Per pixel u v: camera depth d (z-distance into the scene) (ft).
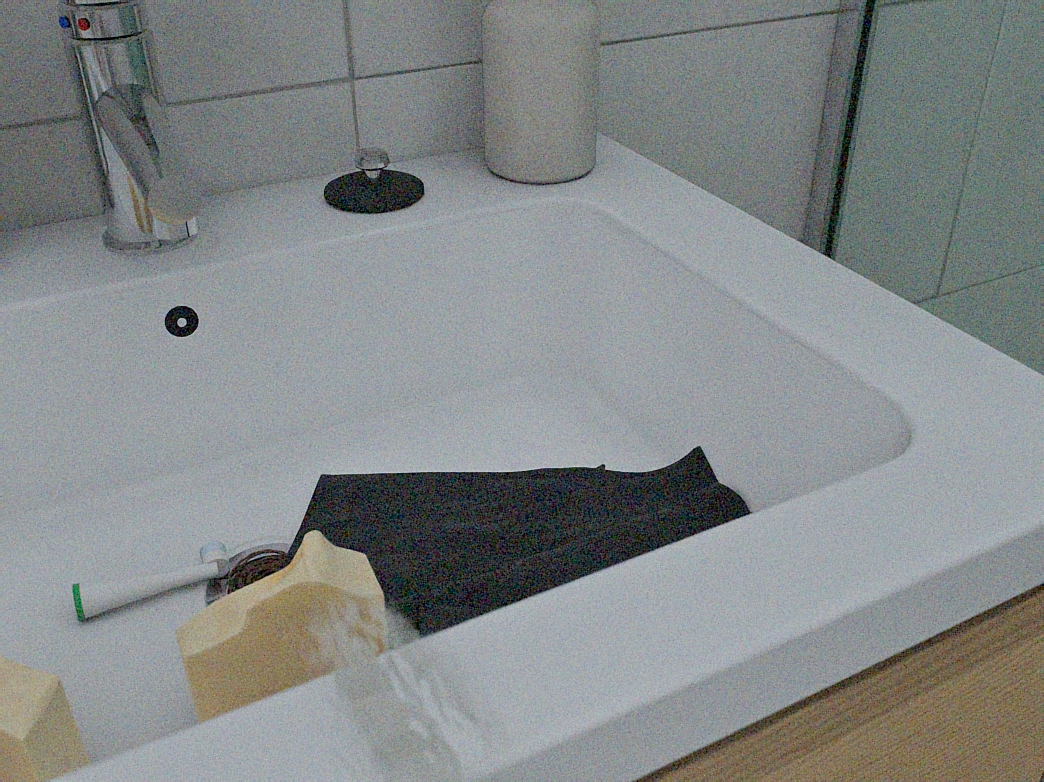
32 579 1.661
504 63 1.995
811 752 1.217
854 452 1.506
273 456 1.942
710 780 1.131
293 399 1.946
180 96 1.966
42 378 1.723
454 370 2.090
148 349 1.790
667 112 2.531
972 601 1.213
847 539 1.173
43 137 1.887
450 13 2.141
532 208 2.055
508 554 1.688
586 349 2.117
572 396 2.123
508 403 2.101
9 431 1.725
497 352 2.124
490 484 1.856
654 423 1.937
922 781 1.425
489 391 2.129
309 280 1.886
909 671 1.238
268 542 1.736
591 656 1.023
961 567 1.158
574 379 2.150
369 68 2.114
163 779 0.903
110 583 1.574
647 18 2.373
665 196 2.060
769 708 1.103
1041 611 1.340
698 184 2.691
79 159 1.935
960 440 1.338
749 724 1.102
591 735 0.964
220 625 1.291
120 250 1.822
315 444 1.975
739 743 1.125
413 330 2.018
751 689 1.065
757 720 1.105
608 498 1.816
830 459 1.550
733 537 1.176
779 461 1.648
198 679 1.281
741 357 1.704
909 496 1.239
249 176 2.107
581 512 1.783
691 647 1.033
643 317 1.935
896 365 1.500
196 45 1.936
